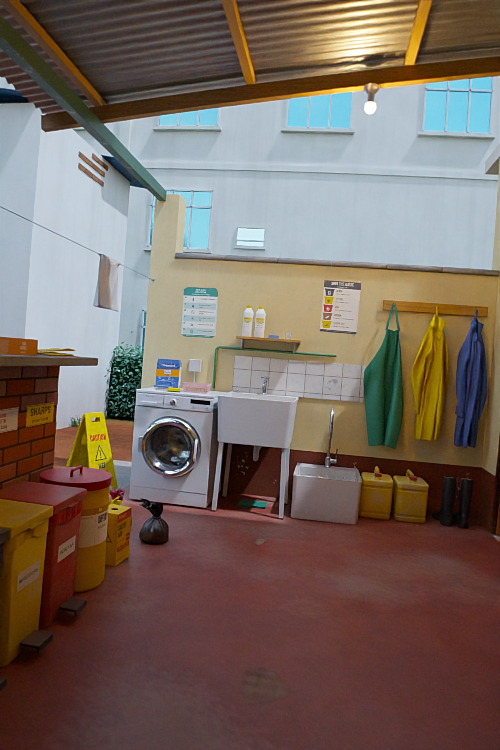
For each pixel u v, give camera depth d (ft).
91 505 8.001
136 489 13.174
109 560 9.145
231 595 8.363
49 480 7.866
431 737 5.319
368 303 14.154
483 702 5.960
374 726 5.450
